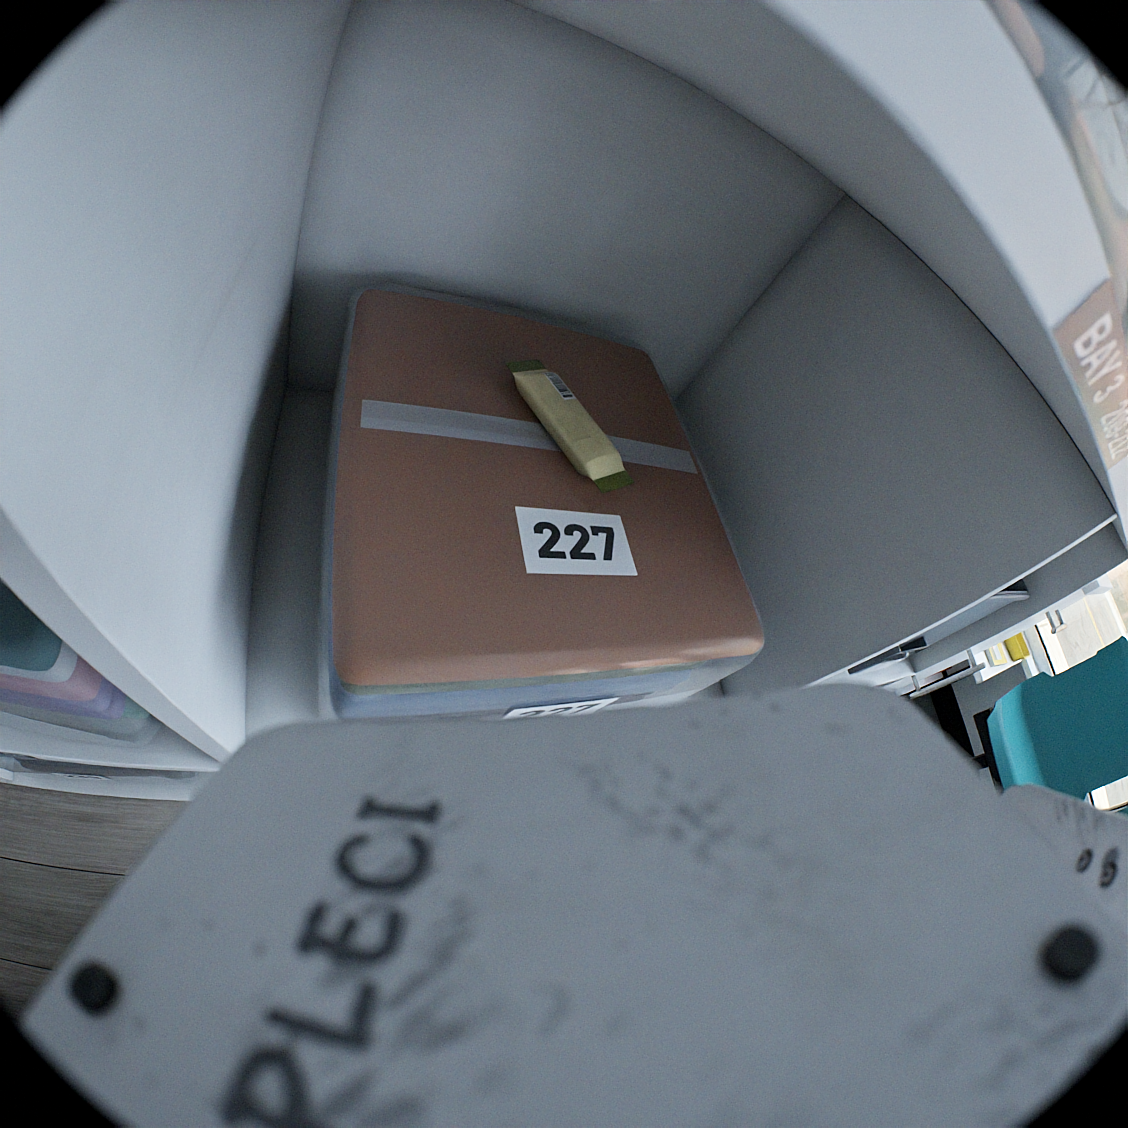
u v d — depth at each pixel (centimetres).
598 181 34.5
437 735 5.2
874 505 36.5
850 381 38.3
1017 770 92.6
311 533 40.1
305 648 35.3
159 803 57.5
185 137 8.0
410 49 22.0
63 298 5.6
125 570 10.8
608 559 30.8
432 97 25.7
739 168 34.2
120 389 9.2
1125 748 85.3
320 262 35.5
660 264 42.9
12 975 27.6
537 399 33.4
